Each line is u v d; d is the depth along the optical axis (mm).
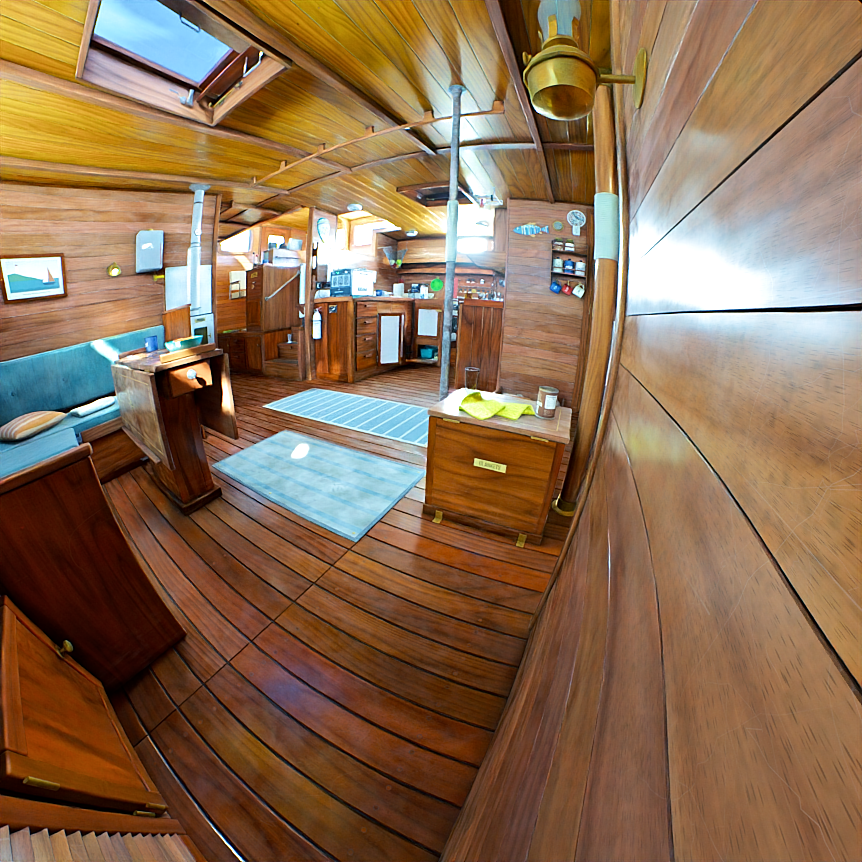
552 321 2685
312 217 2800
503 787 221
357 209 2877
